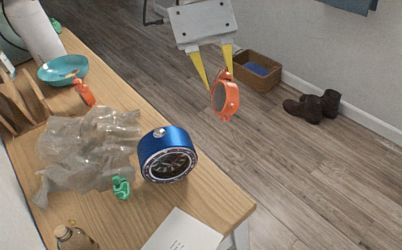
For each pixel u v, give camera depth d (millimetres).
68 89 814
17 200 514
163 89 2086
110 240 489
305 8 1635
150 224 508
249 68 2097
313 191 1424
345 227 1284
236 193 548
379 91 1555
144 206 534
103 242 487
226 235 501
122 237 492
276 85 2077
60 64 872
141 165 503
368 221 1301
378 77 1515
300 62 1891
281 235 1267
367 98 1639
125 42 2633
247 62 2184
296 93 2001
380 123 1645
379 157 1567
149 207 532
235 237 584
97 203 542
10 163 624
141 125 695
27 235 452
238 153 1620
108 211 529
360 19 1421
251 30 2096
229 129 1762
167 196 548
